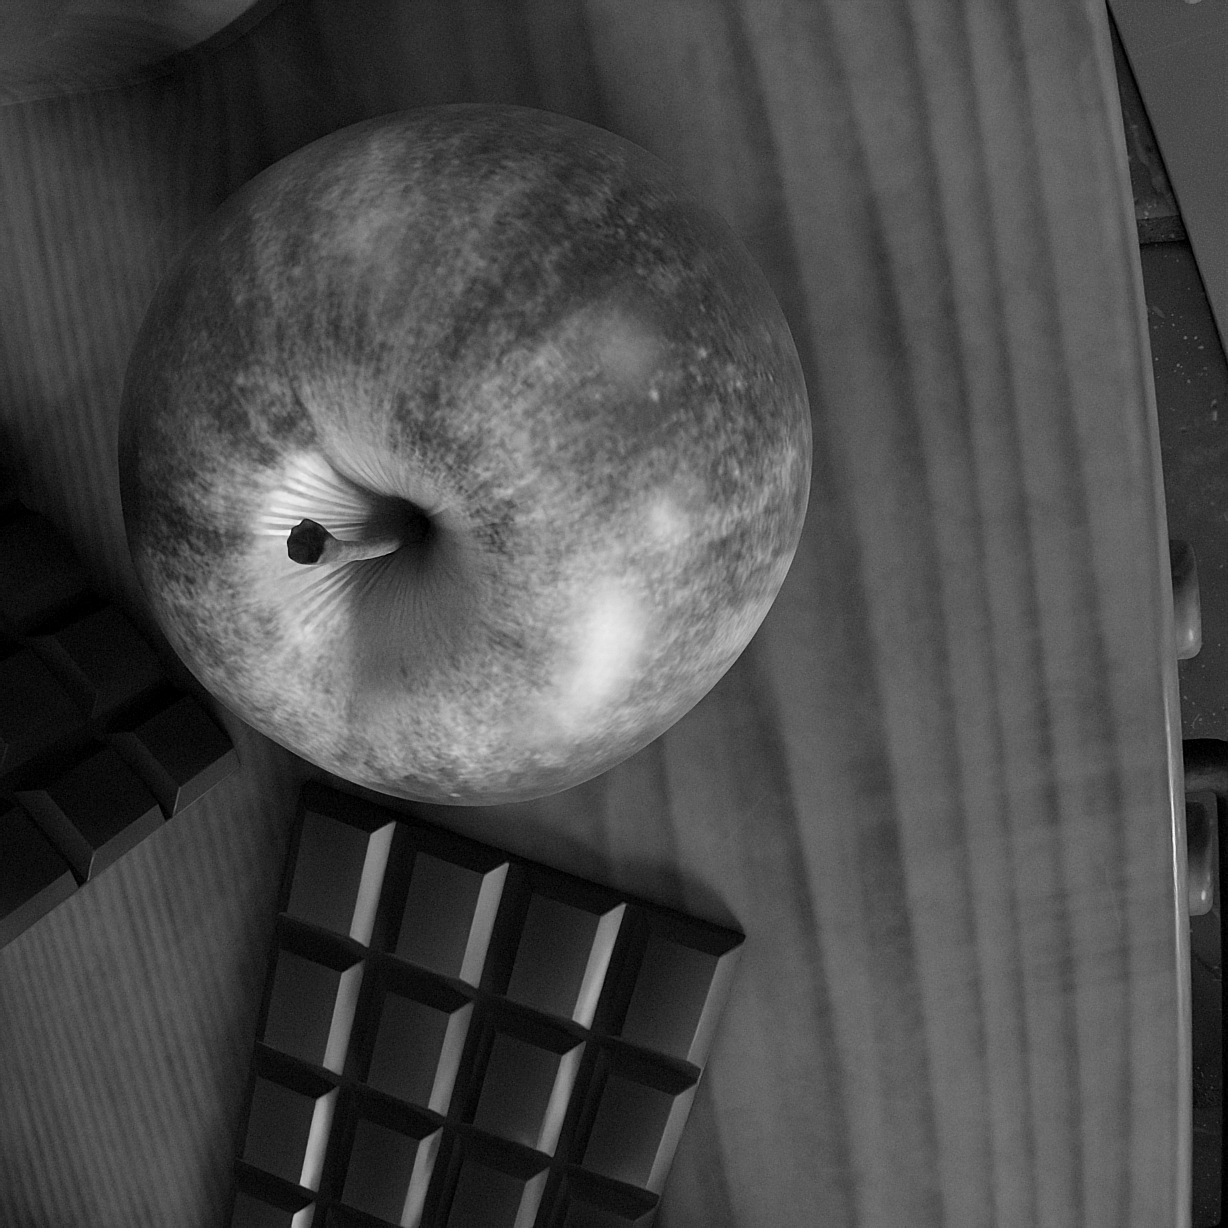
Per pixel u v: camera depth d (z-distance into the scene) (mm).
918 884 245
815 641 240
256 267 174
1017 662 234
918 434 229
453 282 166
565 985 257
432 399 165
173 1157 294
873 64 219
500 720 180
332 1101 277
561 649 175
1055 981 244
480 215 169
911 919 247
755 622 194
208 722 264
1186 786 318
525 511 168
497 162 174
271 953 272
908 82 218
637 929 255
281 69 239
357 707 186
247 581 178
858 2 217
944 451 229
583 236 171
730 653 192
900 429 230
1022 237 219
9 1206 308
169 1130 292
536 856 260
